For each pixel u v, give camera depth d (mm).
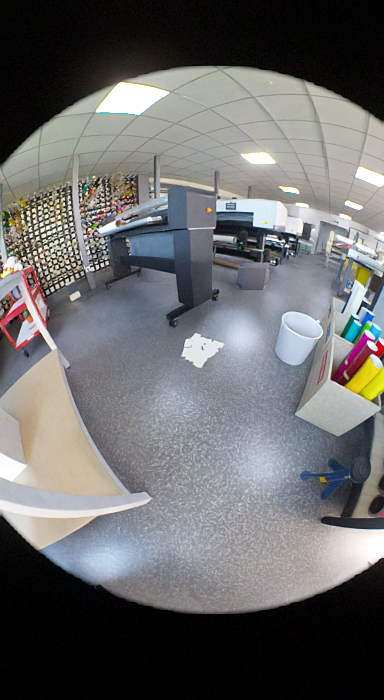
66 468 290
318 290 2272
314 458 560
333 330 797
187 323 1415
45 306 1436
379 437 408
